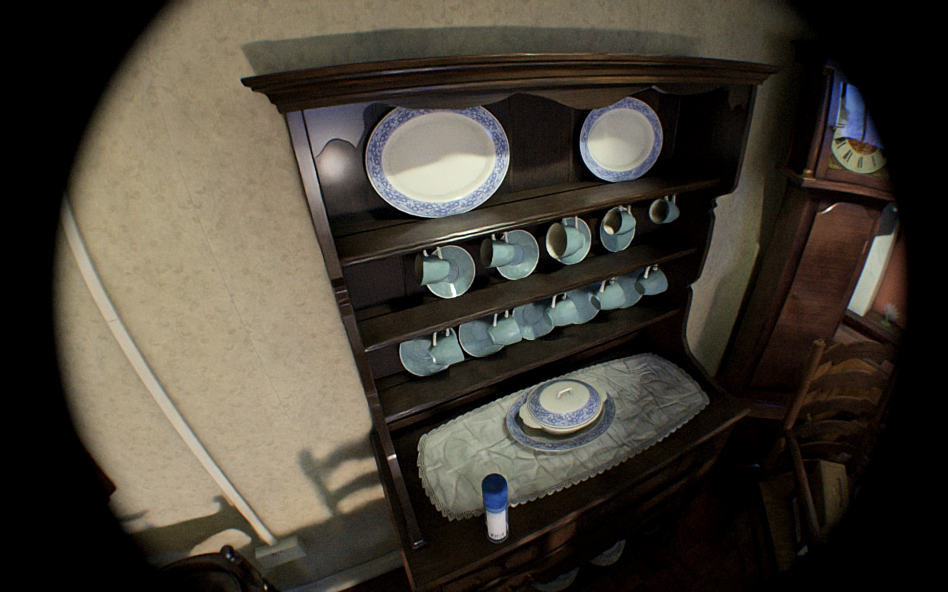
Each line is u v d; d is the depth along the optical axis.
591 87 0.615
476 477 0.921
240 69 0.577
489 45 0.729
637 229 1.104
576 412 0.966
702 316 1.572
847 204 1.056
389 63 0.441
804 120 1.064
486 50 0.731
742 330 1.558
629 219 0.894
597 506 0.887
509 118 0.786
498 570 0.828
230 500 0.984
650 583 1.365
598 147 0.887
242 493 0.991
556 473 0.917
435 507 0.859
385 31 0.643
